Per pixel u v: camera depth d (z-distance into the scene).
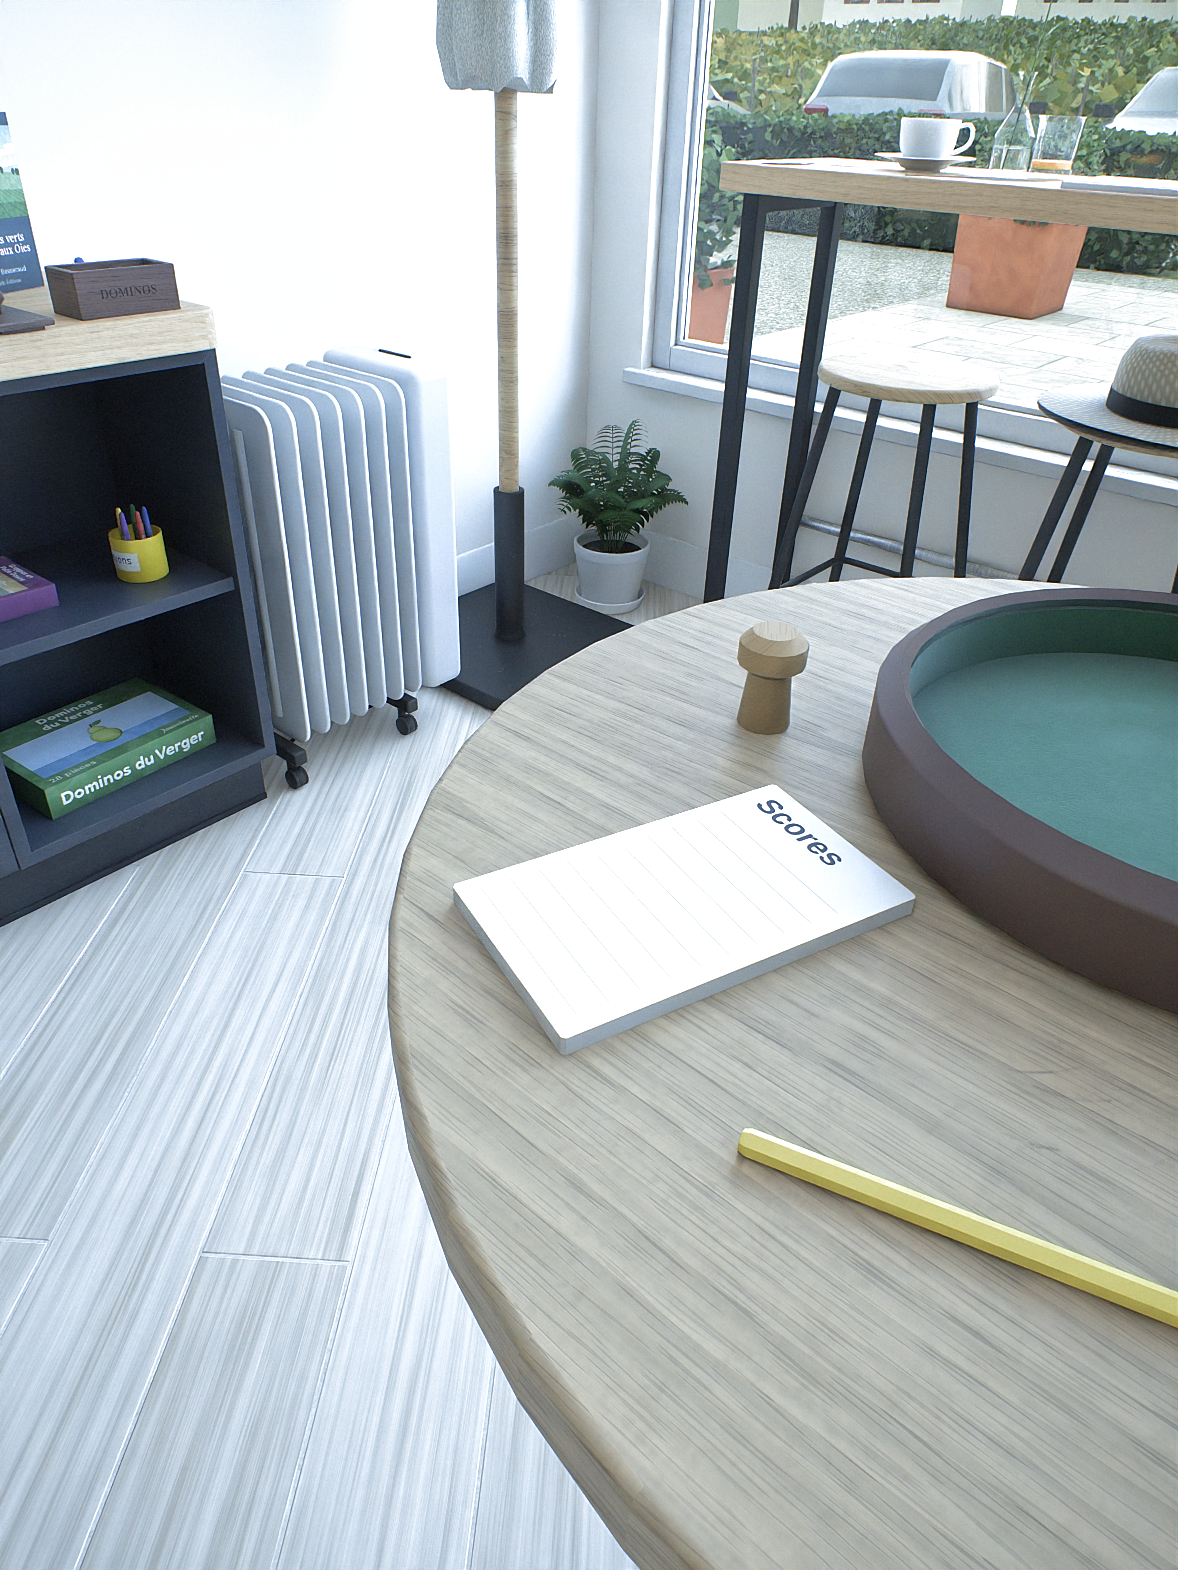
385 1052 1.283
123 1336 0.985
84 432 1.533
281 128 1.666
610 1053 0.311
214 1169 1.138
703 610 0.580
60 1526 0.855
